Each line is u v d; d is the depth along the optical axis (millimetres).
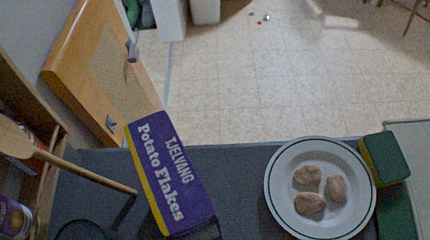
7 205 238
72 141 486
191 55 1912
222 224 411
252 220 412
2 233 230
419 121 494
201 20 2055
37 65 381
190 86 1752
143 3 2128
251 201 429
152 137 280
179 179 254
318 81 1732
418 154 453
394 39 1957
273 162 445
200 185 250
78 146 507
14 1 309
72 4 483
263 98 1673
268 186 423
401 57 1841
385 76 1739
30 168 305
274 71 1793
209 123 1590
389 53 1866
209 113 1629
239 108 1640
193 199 242
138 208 429
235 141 1517
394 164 414
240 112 1623
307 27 2042
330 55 1862
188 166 261
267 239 394
